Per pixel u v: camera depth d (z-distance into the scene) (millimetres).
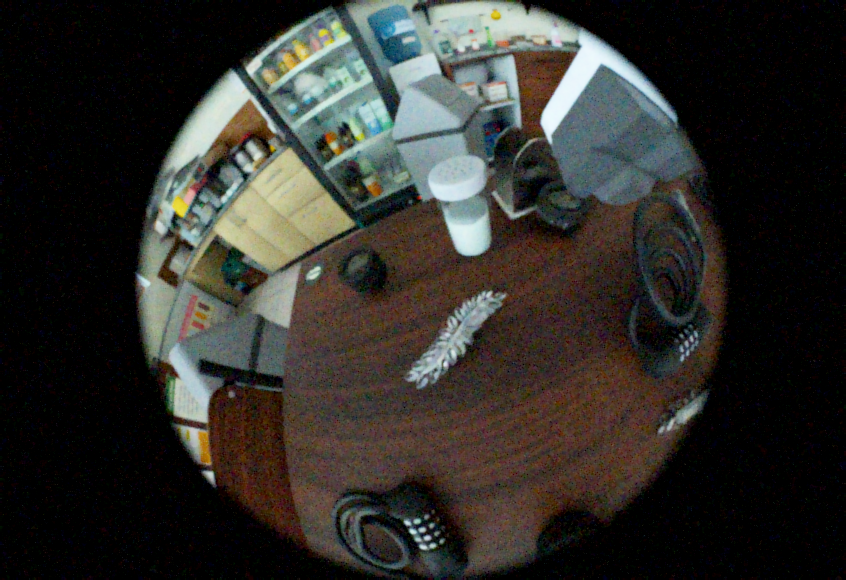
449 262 200
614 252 144
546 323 141
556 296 148
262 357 476
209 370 152
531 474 93
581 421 99
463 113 668
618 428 85
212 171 871
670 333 82
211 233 1101
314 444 148
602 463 77
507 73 870
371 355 178
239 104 757
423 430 132
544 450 99
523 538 64
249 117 894
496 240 194
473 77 1095
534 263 168
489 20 657
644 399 85
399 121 722
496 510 85
